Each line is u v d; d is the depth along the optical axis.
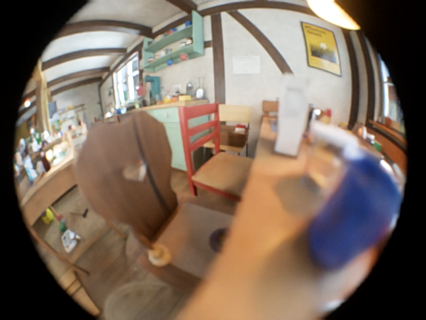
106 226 0.527
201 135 1.376
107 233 0.652
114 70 1.861
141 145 0.289
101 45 0.836
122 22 0.565
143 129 0.286
